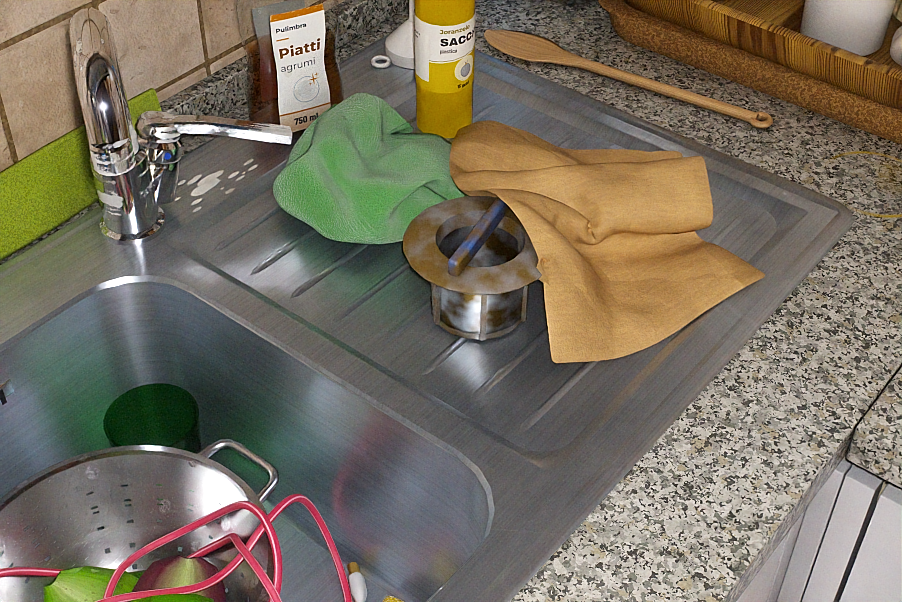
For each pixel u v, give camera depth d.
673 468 0.816
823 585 0.984
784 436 0.838
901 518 0.890
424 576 0.926
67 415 0.975
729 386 0.873
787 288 0.947
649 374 0.879
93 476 0.944
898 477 0.844
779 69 1.131
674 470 0.815
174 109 1.074
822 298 0.944
